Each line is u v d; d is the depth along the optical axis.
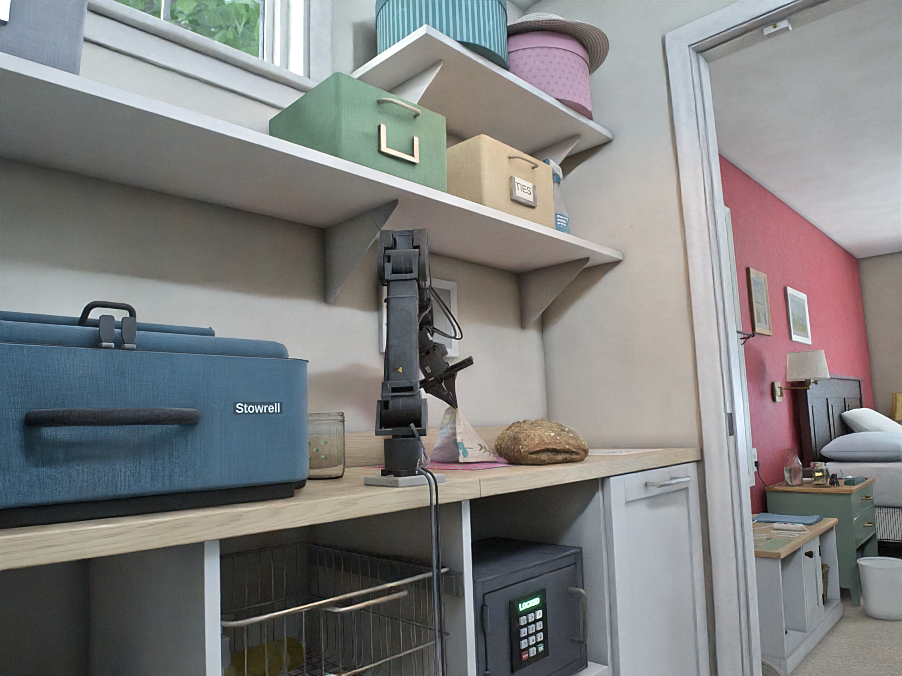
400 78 1.542
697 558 1.613
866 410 4.614
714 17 1.708
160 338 0.752
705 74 1.803
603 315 1.923
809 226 4.816
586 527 1.363
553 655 1.218
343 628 1.213
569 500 1.398
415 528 1.116
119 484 0.674
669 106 1.808
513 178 1.550
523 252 1.766
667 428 1.757
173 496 0.732
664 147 1.813
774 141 3.361
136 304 1.161
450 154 1.558
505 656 1.119
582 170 2.006
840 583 3.079
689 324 1.731
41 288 1.048
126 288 1.150
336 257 1.451
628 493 1.394
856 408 4.968
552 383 2.038
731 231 3.452
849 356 5.335
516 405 1.937
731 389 1.676
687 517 1.613
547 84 1.710
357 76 1.529
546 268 1.943
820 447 4.062
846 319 5.407
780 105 2.957
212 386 0.764
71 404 0.649
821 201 4.360
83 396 0.658
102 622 0.967
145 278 1.178
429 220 1.458
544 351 2.068
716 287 1.684
